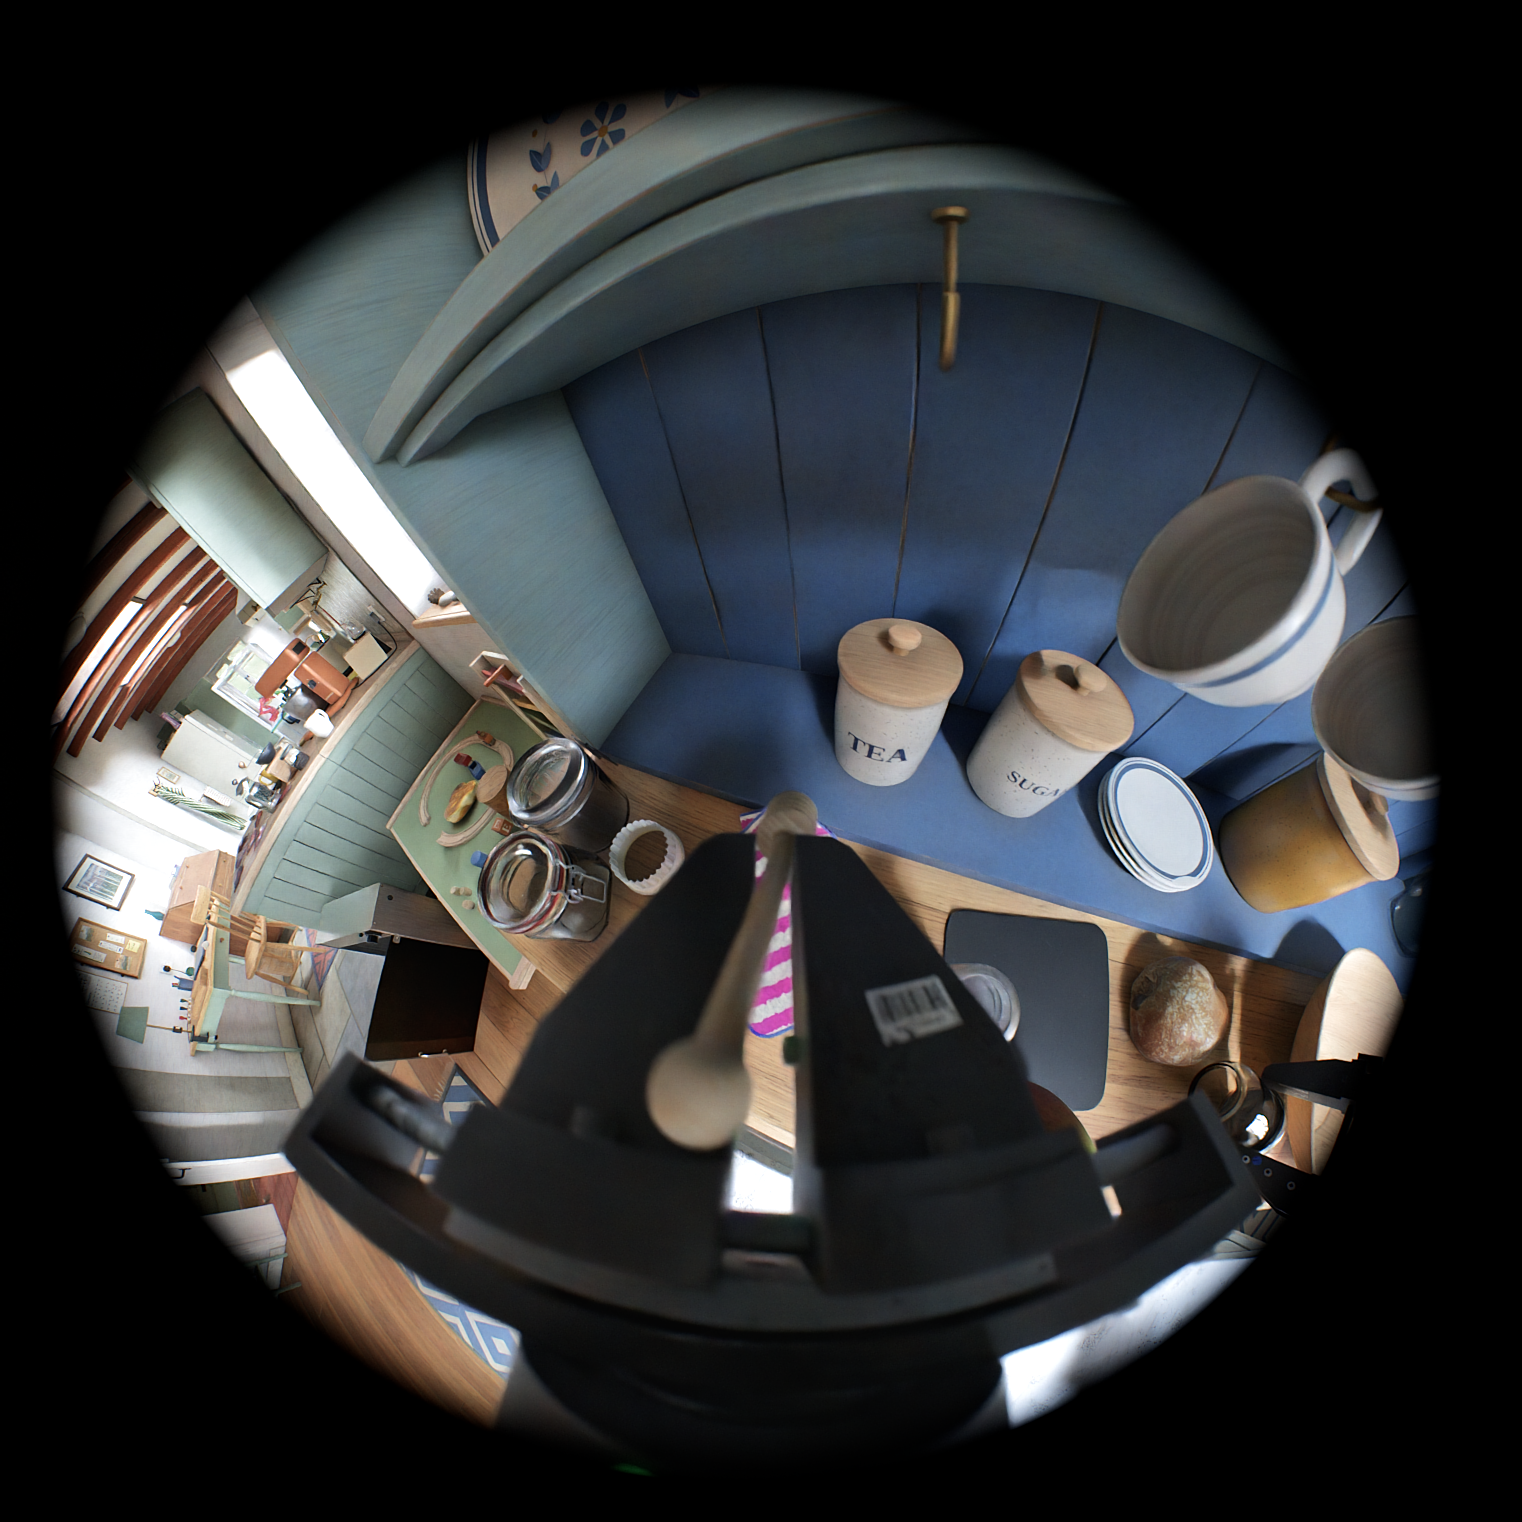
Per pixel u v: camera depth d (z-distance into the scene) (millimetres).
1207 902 171
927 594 261
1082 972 202
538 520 241
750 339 136
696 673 455
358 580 723
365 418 90
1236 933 145
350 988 1176
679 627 440
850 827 302
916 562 241
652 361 161
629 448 235
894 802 306
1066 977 205
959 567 226
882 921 62
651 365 164
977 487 169
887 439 169
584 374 175
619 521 315
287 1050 861
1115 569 155
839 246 50
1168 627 86
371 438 93
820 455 198
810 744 358
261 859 587
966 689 326
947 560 227
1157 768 225
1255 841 142
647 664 456
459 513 179
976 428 137
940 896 273
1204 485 76
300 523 478
